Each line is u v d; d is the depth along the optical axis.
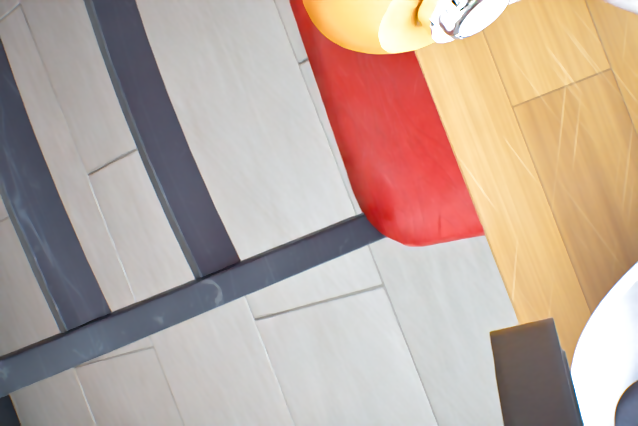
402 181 0.878
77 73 2.048
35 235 0.818
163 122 0.879
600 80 0.384
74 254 0.830
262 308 1.862
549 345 0.076
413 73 0.832
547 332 0.077
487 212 0.434
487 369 1.550
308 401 1.844
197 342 2.020
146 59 0.881
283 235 1.773
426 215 0.875
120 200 2.065
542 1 0.391
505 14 0.403
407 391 1.673
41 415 2.532
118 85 0.866
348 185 1.639
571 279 0.416
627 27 0.371
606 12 0.375
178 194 0.871
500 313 1.505
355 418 1.774
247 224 1.828
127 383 2.231
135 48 0.877
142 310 0.832
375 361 1.704
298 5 0.911
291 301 1.805
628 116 0.380
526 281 0.431
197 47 1.790
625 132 0.383
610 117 0.385
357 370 1.738
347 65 0.884
